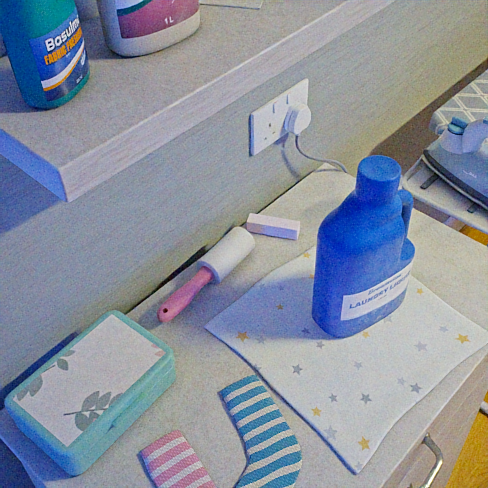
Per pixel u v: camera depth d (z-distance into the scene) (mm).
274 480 852
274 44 705
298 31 725
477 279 1098
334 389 952
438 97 1659
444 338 1012
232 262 1086
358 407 931
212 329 1027
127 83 654
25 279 879
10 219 810
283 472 860
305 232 1182
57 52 592
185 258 1147
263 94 1082
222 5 765
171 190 1022
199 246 1162
